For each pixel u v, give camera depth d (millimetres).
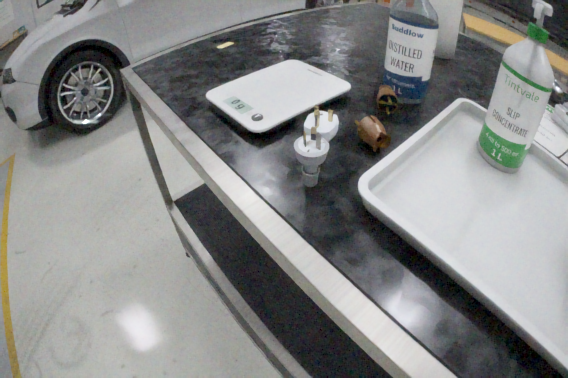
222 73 611
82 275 1171
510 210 318
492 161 374
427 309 248
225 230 959
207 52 718
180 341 995
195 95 547
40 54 1423
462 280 251
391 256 293
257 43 742
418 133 393
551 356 162
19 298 1027
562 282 231
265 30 829
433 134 424
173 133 460
